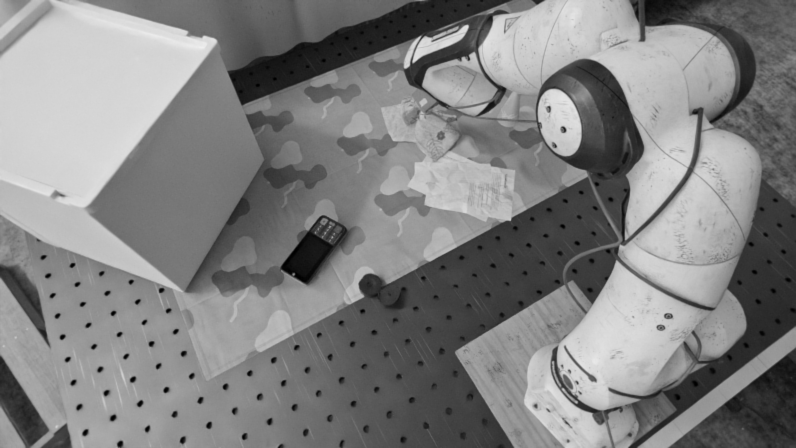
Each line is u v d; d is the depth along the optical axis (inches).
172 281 35.76
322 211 42.34
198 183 35.09
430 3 56.87
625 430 30.98
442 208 42.75
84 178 26.67
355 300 38.32
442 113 48.26
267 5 46.53
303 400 34.50
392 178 44.27
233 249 40.30
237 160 39.58
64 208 26.55
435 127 45.19
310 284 38.91
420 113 44.61
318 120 47.51
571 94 16.25
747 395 67.33
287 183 43.73
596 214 42.87
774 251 41.40
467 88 30.62
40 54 31.37
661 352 19.92
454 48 25.32
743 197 15.62
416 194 43.46
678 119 16.48
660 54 16.35
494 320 37.79
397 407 34.41
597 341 21.23
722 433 64.78
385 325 37.39
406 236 41.30
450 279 39.44
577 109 16.15
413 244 40.93
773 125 92.41
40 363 63.09
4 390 65.38
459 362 36.10
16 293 71.53
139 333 36.62
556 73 17.15
